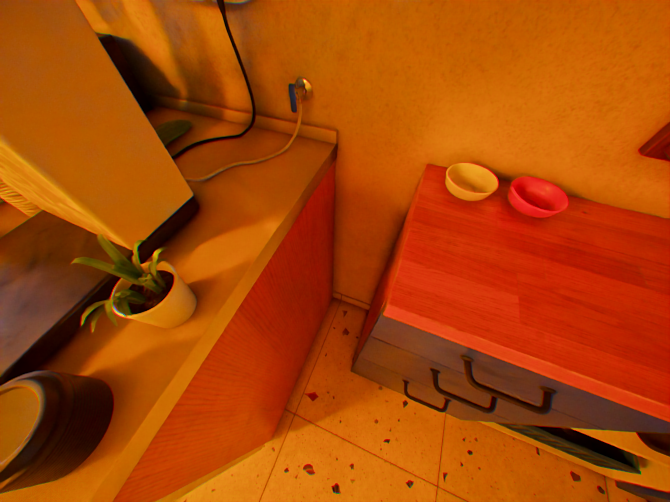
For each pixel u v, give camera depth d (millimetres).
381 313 393
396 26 354
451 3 314
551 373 288
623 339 288
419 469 878
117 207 288
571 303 316
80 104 226
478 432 940
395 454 904
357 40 386
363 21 365
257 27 427
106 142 256
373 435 939
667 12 253
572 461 805
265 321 479
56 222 361
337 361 1099
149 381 266
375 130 492
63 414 201
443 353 423
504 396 362
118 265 247
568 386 336
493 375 413
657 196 388
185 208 382
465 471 872
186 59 531
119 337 294
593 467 785
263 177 475
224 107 592
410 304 317
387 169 553
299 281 614
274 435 941
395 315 333
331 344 1143
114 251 245
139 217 317
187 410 314
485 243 376
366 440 930
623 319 302
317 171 488
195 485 414
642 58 286
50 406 199
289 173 482
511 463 883
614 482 845
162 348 286
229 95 562
